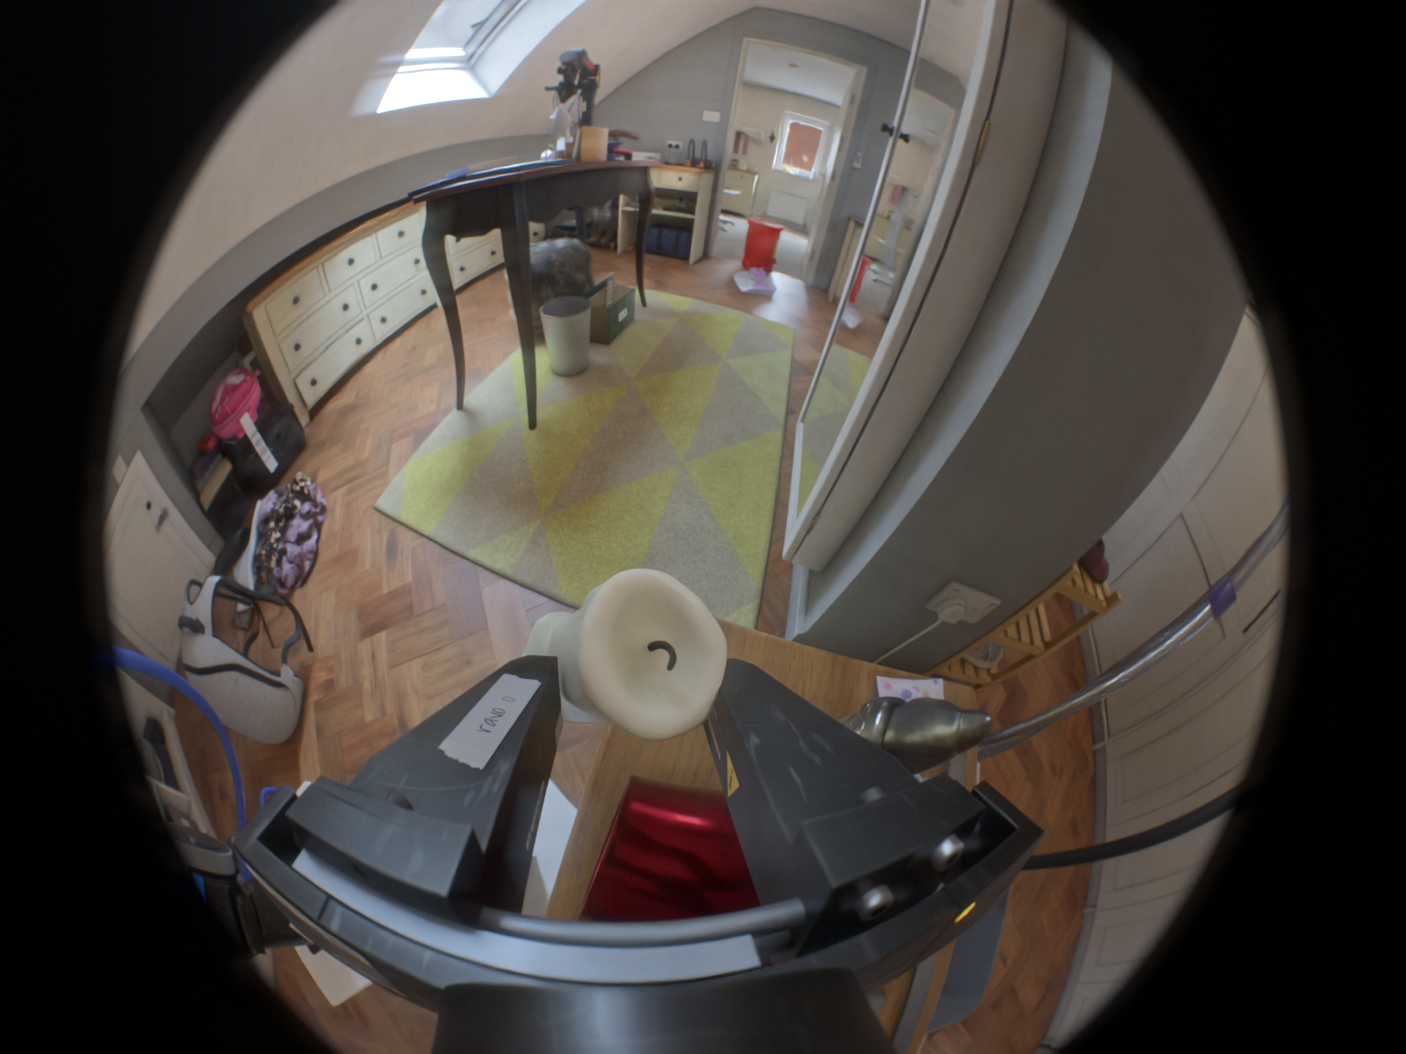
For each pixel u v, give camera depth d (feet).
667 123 6.382
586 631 0.266
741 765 0.240
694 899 0.370
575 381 4.619
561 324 4.001
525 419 4.072
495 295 6.391
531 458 3.721
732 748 0.266
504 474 3.545
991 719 0.360
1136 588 2.291
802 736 0.246
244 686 0.972
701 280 7.744
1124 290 0.411
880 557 1.798
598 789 0.737
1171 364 0.384
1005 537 1.397
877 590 2.010
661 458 3.967
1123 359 0.564
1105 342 0.585
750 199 14.841
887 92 4.168
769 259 8.752
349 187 2.349
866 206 6.842
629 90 5.644
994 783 2.250
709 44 4.324
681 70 5.058
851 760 0.214
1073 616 3.583
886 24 2.251
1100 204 0.291
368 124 1.592
